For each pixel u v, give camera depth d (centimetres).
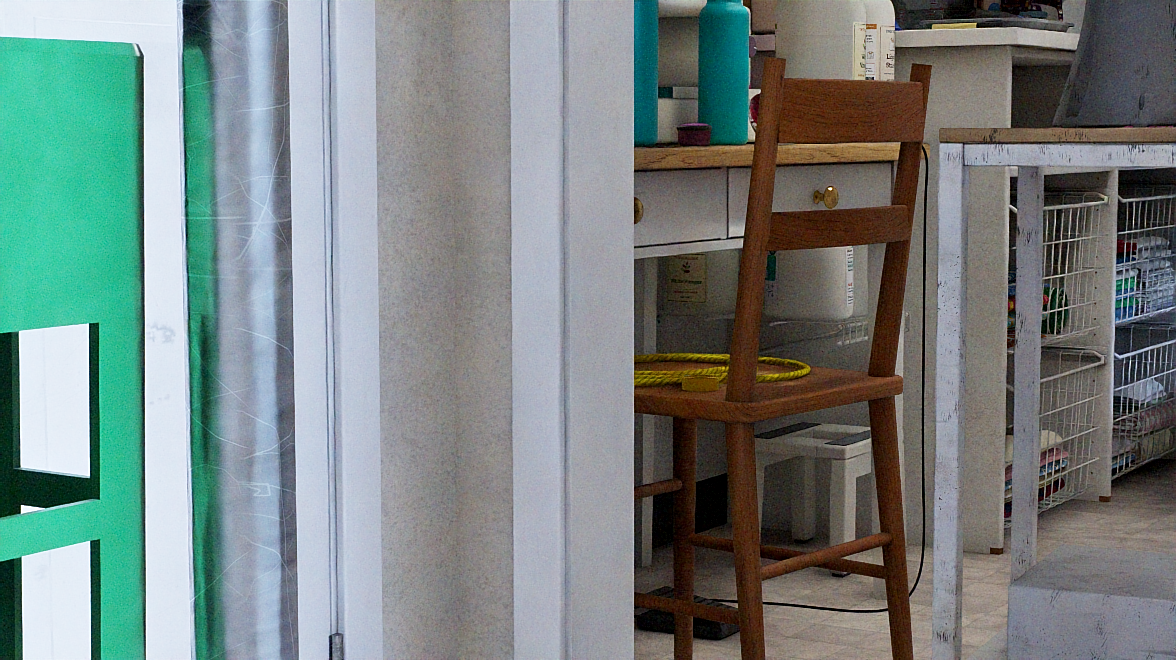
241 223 46.1
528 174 198.3
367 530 193.7
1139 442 447.7
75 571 164.2
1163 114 219.4
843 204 309.6
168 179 170.9
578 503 201.4
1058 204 418.7
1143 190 470.2
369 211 191.6
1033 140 219.2
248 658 47.0
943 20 370.8
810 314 346.8
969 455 368.5
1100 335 416.2
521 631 203.3
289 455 47.4
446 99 203.0
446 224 204.0
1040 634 229.4
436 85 201.4
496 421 204.3
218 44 45.7
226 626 47.0
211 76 45.8
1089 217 415.4
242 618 46.9
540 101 196.8
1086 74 228.1
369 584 194.4
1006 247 361.9
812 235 239.8
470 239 204.1
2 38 43.6
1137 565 240.6
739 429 238.0
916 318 371.9
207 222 46.1
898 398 329.8
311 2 184.9
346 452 190.5
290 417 47.5
